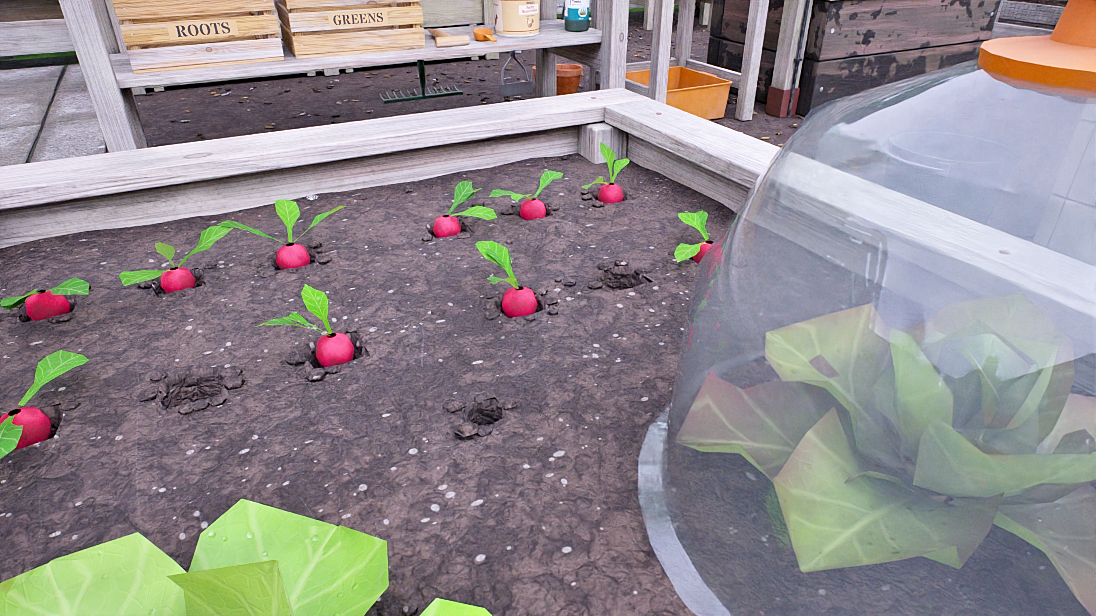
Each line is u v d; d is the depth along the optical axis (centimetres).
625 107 80.4
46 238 63.6
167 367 46.4
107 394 43.7
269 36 183.4
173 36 172.2
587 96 85.0
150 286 55.8
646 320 51.5
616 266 58.9
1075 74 22.5
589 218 68.2
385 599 30.9
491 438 40.0
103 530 34.4
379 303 53.4
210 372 46.0
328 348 46.4
